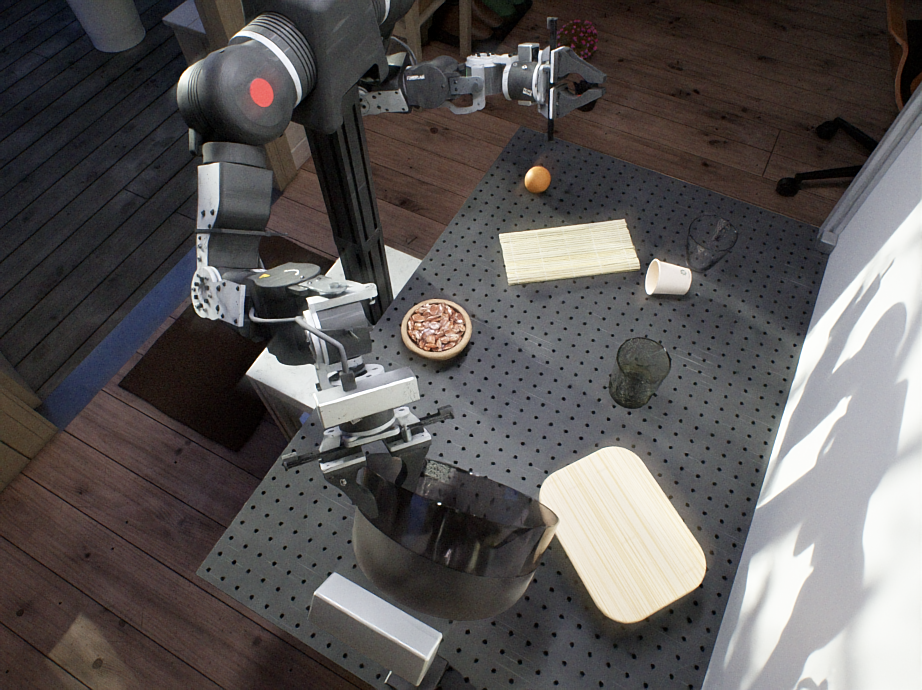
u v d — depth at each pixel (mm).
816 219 2167
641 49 2691
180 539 1608
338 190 967
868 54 2665
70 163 2352
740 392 993
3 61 2699
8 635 1489
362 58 790
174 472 1704
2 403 1571
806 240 1158
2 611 1518
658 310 1078
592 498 830
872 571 501
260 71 668
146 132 2440
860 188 1050
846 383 755
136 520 1635
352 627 417
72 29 2819
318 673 1443
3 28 2833
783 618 630
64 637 1487
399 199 2234
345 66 765
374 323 1294
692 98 2515
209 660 1459
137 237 2153
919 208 771
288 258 2086
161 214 2208
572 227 1167
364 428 591
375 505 631
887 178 978
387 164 2329
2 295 2028
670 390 997
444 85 960
